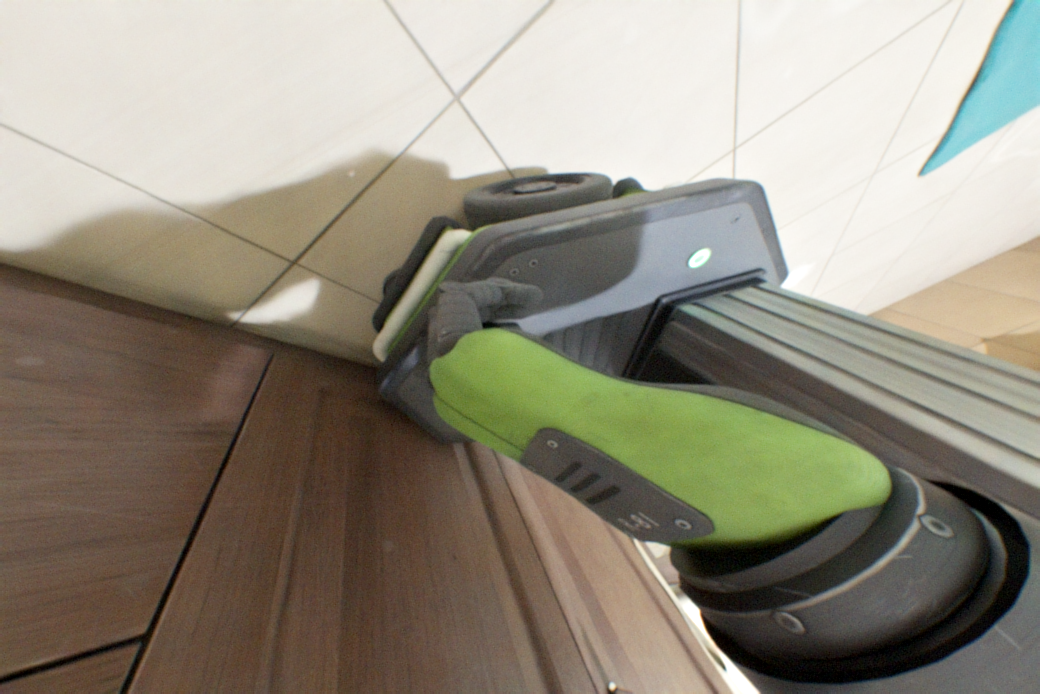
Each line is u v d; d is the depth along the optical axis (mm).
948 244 936
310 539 222
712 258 243
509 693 229
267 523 207
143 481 181
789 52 326
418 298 265
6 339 189
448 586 263
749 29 297
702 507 51
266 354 328
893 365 185
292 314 404
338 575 213
